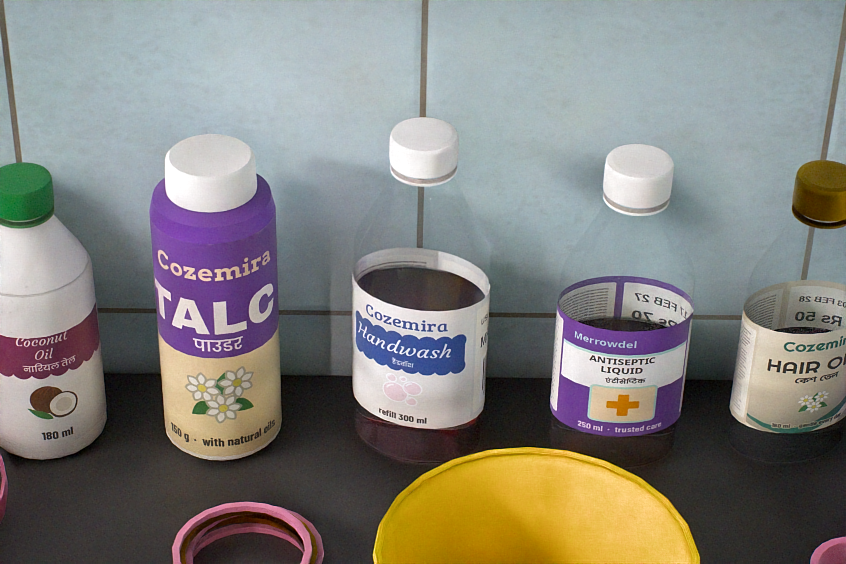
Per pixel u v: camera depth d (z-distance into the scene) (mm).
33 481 959
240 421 958
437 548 885
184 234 894
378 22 914
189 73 929
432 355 930
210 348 929
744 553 926
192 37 918
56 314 922
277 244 987
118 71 929
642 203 887
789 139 953
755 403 958
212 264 900
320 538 915
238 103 939
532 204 974
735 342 1025
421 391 943
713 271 998
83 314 936
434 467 973
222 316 918
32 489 954
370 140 952
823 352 937
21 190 898
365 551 922
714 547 929
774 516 948
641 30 918
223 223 892
